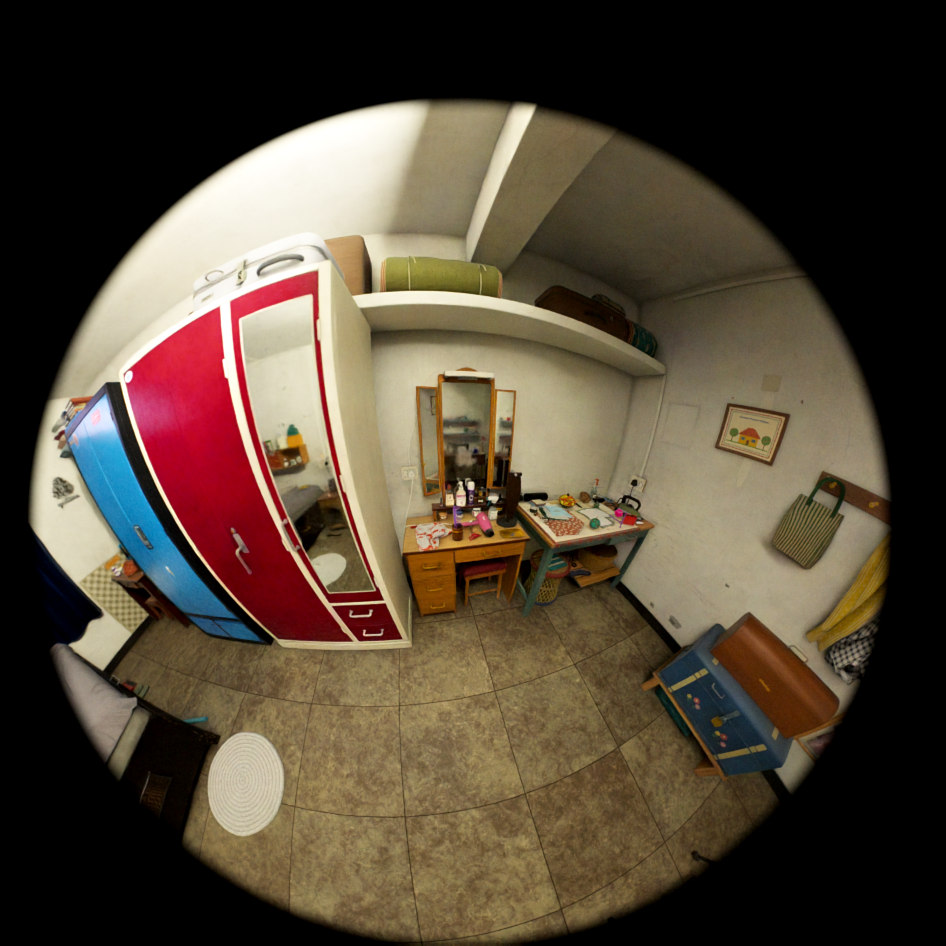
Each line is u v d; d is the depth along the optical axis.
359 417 0.638
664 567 1.106
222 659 0.796
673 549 1.031
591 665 1.018
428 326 0.766
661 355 0.786
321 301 0.281
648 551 1.259
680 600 0.945
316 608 0.871
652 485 1.177
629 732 0.585
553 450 1.347
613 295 0.709
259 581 0.711
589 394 1.140
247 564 0.648
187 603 0.673
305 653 1.060
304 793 0.334
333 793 0.381
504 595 1.652
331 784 0.417
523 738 0.698
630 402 1.198
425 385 0.985
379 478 0.946
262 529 0.587
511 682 1.000
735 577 0.573
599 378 1.077
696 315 0.423
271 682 0.805
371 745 0.644
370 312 0.558
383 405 1.000
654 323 0.710
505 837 0.270
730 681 0.325
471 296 0.557
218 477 0.437
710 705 0.352
